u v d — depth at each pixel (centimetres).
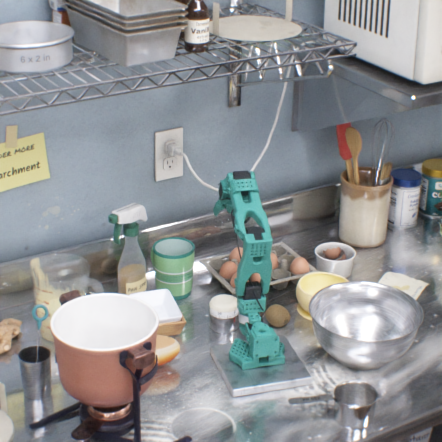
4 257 212.3
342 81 221.2
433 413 181.3
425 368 193.8
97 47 180.4
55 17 192.8
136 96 214.7
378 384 188.9
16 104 200.7
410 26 198.8
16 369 191.4
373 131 239.6
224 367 190.4
